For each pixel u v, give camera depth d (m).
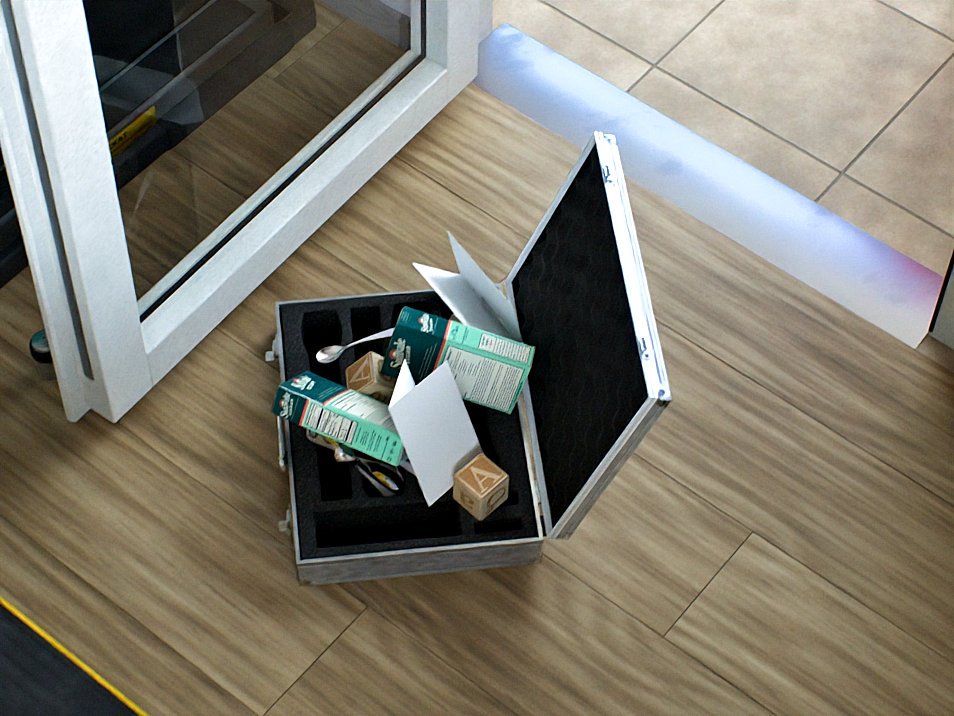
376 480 2.670
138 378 2.675
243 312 2.838
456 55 2.967
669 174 2.991
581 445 2.543
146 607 2.566
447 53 2.943
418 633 2.552
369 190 2.970
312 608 2.570
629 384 2.437
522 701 2.501
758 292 2.875
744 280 2.887
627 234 2.497
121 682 2.506
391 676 2.517
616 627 2.562
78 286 2.468
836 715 2.498
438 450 2.574
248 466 2.691
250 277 2.789
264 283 2.868
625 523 2.651
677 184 2.981
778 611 2.580
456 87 3.020
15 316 2.826
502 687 2.511
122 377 2.639
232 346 2.804
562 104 3.068
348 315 2.767
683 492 2.680
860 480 2.696
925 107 3.086
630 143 3.025
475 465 2.572
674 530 2.646
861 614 2.580
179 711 2.485
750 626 2.567
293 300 2.852
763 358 2.809
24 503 2.651
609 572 2.608
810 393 2.776
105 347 2.566
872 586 2.603
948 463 2.714
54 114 2.229
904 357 2.814
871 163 3.019
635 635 2.556
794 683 2.522
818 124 3.062
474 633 2.554
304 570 2.558
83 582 2.586
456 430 2.588
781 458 2.714
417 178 2.985
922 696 2.515
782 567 2.617
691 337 2.827
